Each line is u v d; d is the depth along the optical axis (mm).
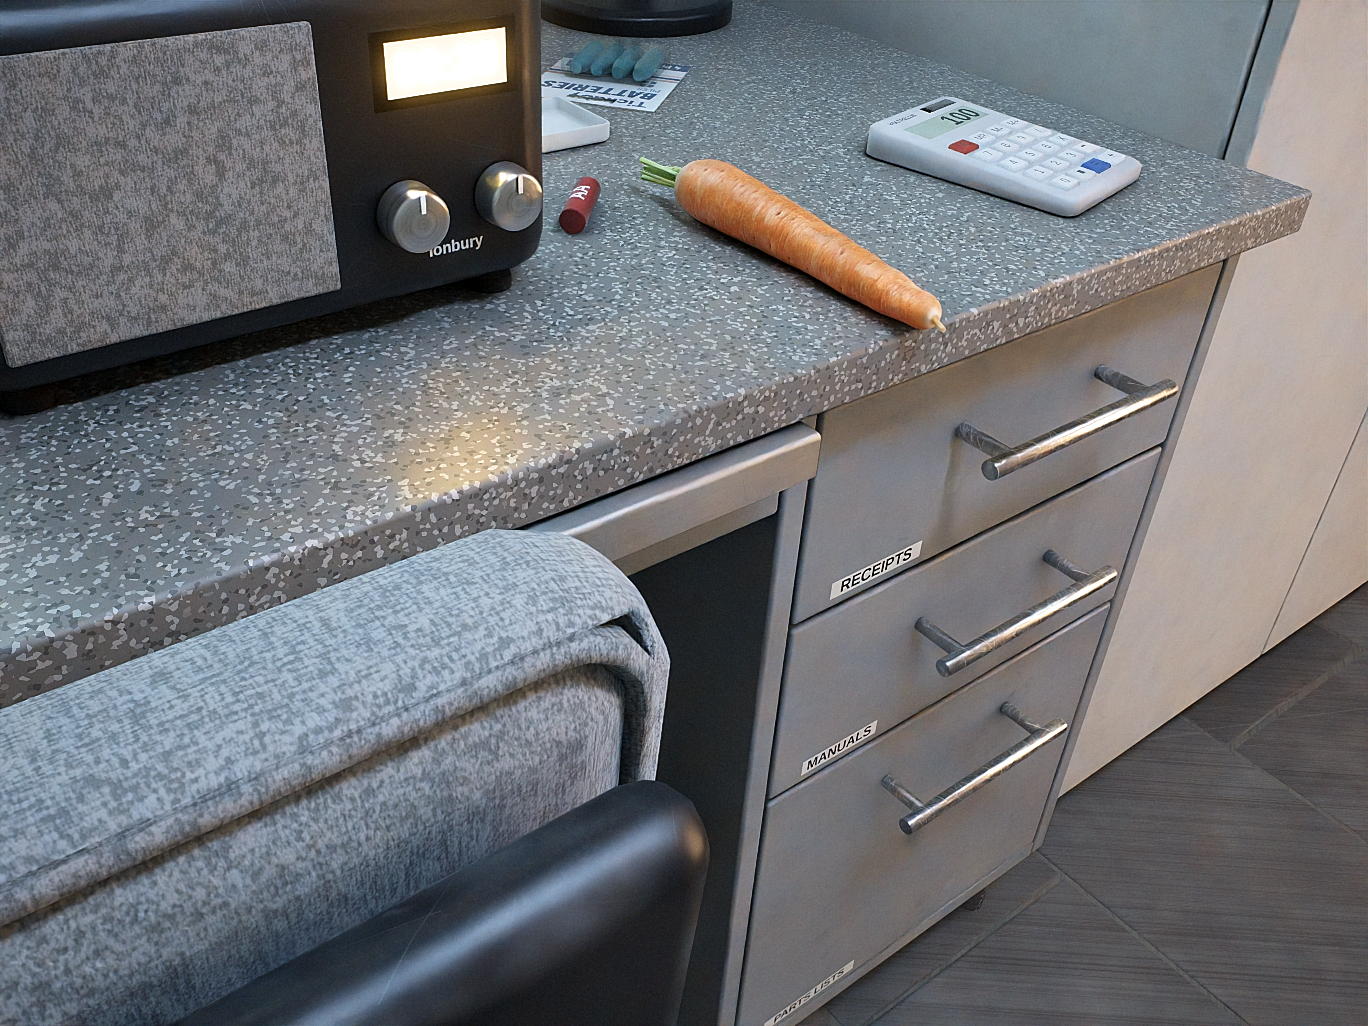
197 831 141
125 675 148
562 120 802
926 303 566
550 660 165
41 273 445
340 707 149
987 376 692
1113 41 897
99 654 395
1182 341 821
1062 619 924
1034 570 852
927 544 742
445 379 523
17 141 419
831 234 610
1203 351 849
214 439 476
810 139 804
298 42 461
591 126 765
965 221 702
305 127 479
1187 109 869
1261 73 822
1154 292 764
